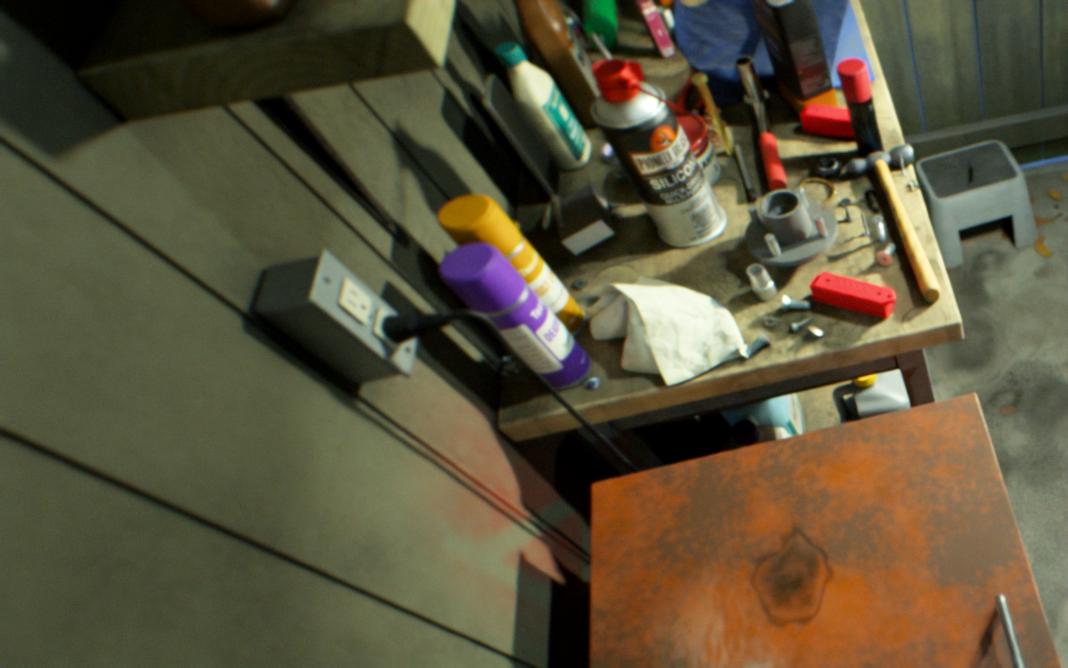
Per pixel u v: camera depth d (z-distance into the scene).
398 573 0.721
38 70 0.515
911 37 2.067
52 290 0.488
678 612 0.839
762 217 1.016
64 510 0.462
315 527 0.641
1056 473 1.934
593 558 0.876
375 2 0.576
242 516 0.577
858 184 1.154
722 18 1.399
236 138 0.666
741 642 0.820
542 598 0.951
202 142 0.630
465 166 1.041
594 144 1.222
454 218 0.846
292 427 0.644
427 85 0.999
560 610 0.984
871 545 0.875
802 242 1.035
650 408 0.987
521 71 1.071
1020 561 0.859
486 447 0.917
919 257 1.028
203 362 0.579
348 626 0.648
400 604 0.713
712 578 0.859
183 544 0.528
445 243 0.944
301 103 0.757
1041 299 2.240
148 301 0.549
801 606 0.839
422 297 0.877
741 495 0.913
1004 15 2.084
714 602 0.844
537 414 0.949
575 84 1.177
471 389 0.917
